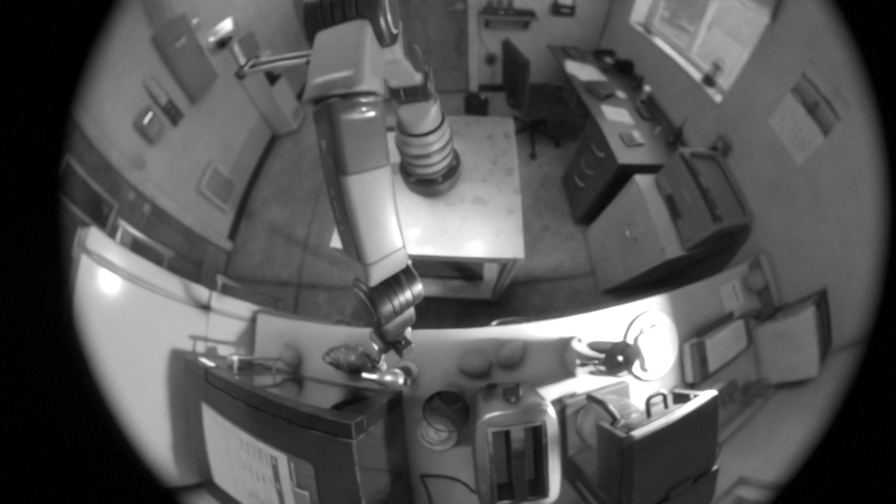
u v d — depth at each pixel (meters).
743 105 0.683
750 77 0.582
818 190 0.307
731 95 0.746
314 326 0.544
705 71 0.990
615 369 0.339
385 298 0.207
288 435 0.197
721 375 0.412
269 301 1.368
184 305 0.292
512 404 0.339
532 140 2.005
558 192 1.857
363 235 0.182
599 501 0.176
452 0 1.614
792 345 0.249
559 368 0.506
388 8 0.152
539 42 2.008
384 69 0.297
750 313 0.485
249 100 1.714
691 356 0.436
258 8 1.408
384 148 0.184
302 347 0.509
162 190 0.794
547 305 1.431
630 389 0.456
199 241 1.170
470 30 1.881
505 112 2.342
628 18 1.412
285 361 0.438
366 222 0.182
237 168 1.664
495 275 1.397
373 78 0.158
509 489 0.259
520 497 0.223
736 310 0.516
